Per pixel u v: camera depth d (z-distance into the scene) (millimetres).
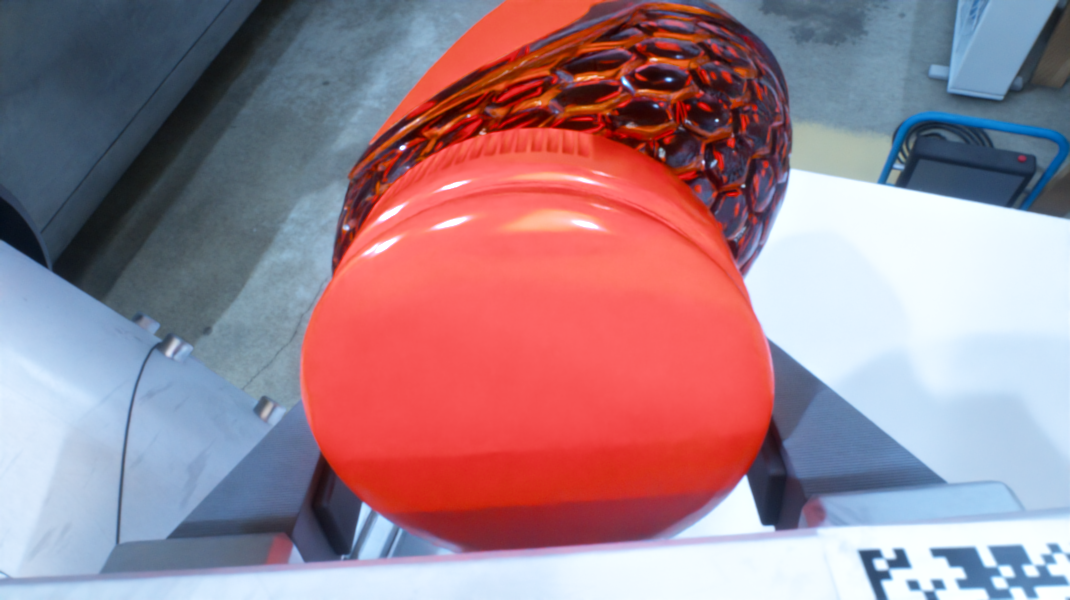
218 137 1803
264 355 1437
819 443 75
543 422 63
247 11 1686
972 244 476
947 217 489
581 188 58
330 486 80
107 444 110
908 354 445
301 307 1483
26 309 117
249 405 144
